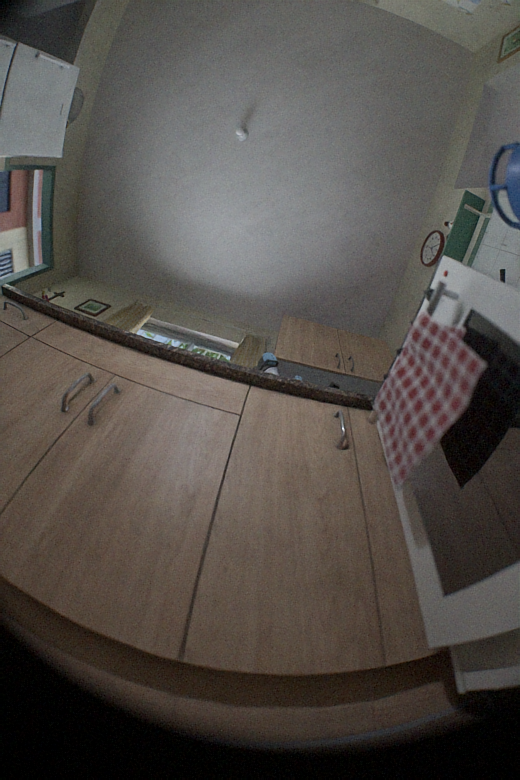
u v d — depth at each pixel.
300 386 0.820
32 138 0.741
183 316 2.128
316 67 1.472
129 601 0.204
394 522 0.487
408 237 2.049
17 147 0.674
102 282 2.166
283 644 0.219
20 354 0.506
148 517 0.351
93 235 1.971
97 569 0.224
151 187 1.835
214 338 2.019
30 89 0.564
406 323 1.914
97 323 0.737
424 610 0.260
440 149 1.729
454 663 0.162
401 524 0.483
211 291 2.240
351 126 1.684
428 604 0.262
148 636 0.168
